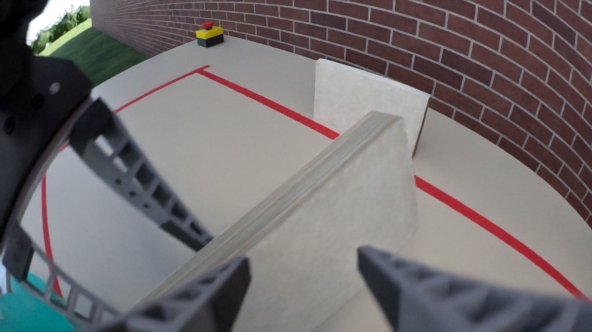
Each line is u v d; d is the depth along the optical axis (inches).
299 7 43.20
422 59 33.20
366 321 8.84
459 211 12.38
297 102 19.92
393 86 13.34
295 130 17.37
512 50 21.91
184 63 27.47
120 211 12.51
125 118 19.53
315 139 16.68
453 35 27.62
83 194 13.27
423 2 27.85
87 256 10.14
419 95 12.65
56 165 15.41
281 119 18.30
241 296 3.02
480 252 10.48
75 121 3.24
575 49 12.15
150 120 18.96
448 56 29.94
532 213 11.67
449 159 15.31
